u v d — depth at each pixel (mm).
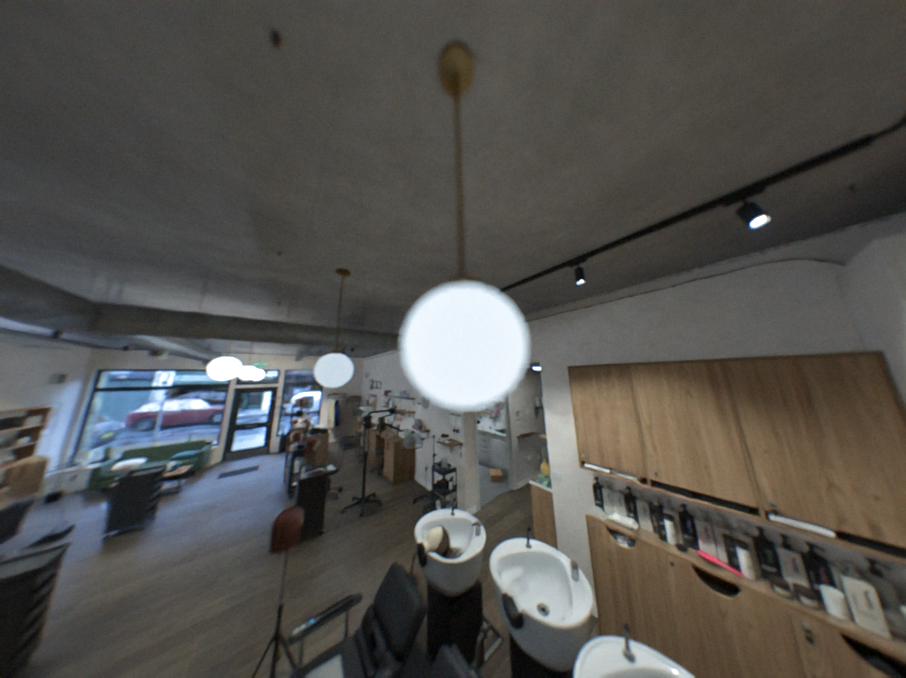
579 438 2157
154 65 587
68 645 1931
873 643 1046
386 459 5021
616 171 926
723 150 847
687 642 1488
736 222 1262
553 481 2526
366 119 720
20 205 1034
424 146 809
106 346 5010
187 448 5653
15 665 1675
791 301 1442
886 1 510
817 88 666
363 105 683
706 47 576
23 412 3997
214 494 4455
